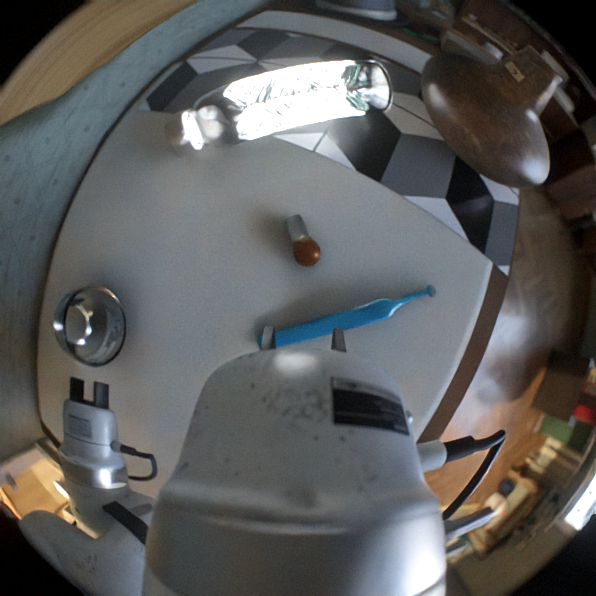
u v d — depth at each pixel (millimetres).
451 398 217
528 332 1023
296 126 214
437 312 216
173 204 215
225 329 215
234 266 215
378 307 196
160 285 215
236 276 215
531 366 1024
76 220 214
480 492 1024
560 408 719
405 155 215
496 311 217
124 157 215
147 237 215
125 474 140
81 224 214
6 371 149
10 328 164
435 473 1021
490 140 129
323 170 215
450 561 819
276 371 67
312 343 216
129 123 214
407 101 215
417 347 216
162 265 215
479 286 217
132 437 215
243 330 215
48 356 213
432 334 216
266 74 148
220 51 213
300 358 71
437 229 216
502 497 916
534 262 1024
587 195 530
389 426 55
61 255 214
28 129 75
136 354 215
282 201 215
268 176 215
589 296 972
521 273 1023
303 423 52
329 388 62
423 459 58
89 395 214
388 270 216
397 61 215
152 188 215
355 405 58
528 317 1023
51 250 232
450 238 217
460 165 215
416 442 217
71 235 214
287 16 214
